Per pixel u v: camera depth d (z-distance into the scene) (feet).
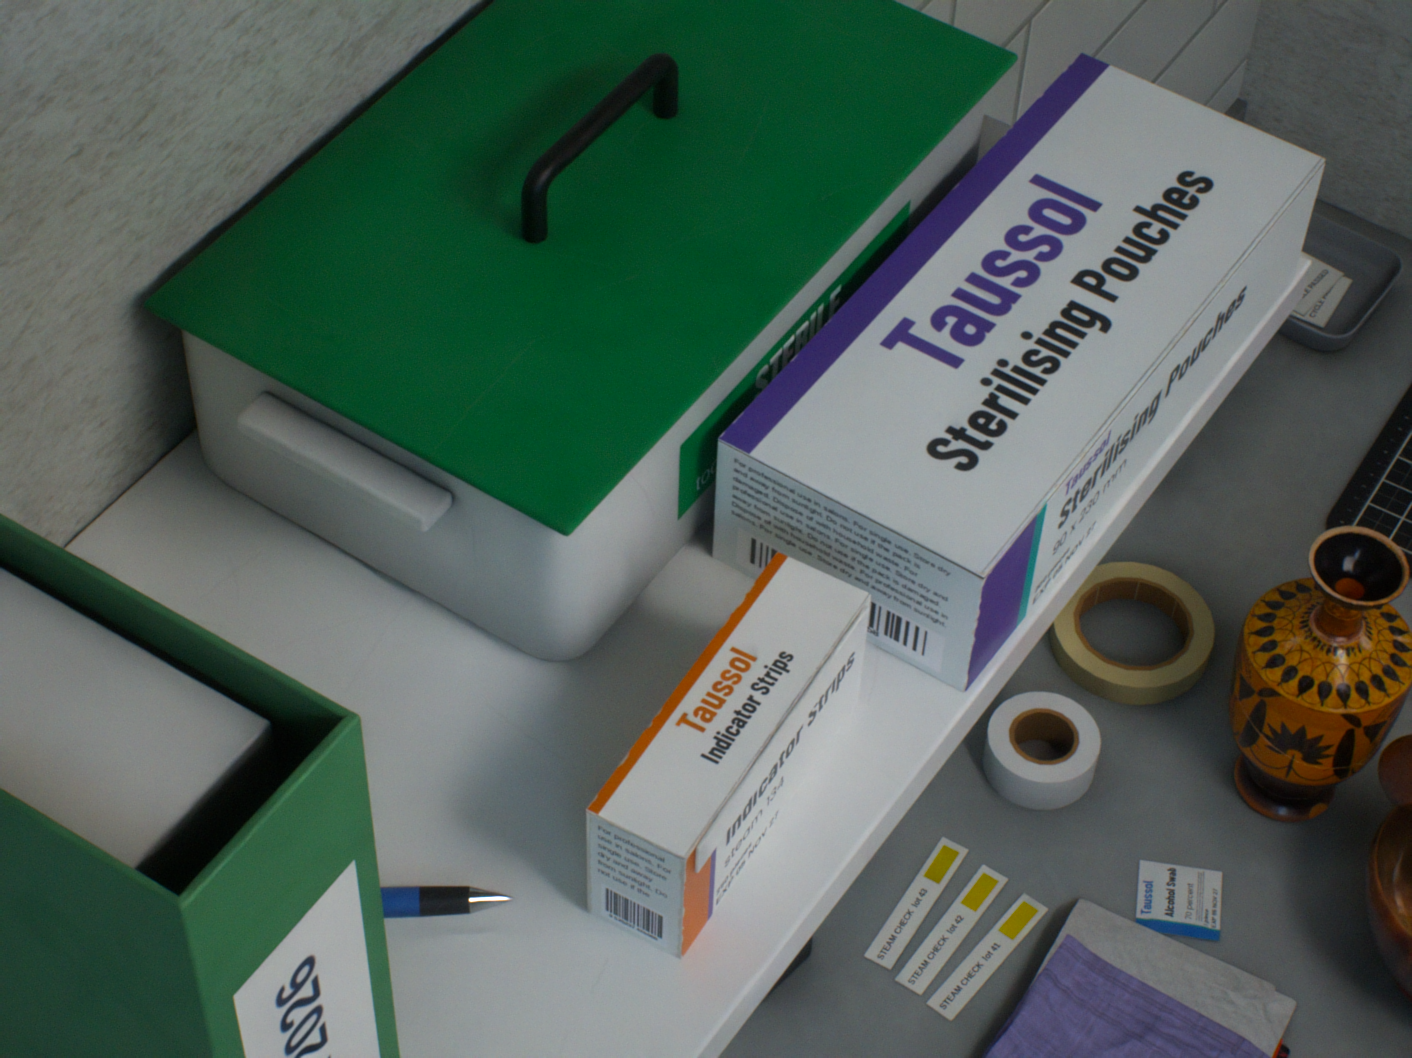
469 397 2.992
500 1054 2.804
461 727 3.066
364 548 3.174
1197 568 6.039
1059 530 3.130
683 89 3.326
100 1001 1.895
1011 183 3.350
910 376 3.138
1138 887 5.498
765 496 3.088
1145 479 3.336
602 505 2.953
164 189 3.066
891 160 3.254
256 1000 1.854
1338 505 6.155
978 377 3.139
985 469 3.049
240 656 1.824
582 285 3.107
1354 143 6.649
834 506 3.024
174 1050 1.876
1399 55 6.403
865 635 3.005
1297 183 3.361
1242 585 6.011
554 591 3.009
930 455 3.061
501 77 3.332
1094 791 5.650
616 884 2.840
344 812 1.841
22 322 2.955
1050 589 3.214
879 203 3.211
